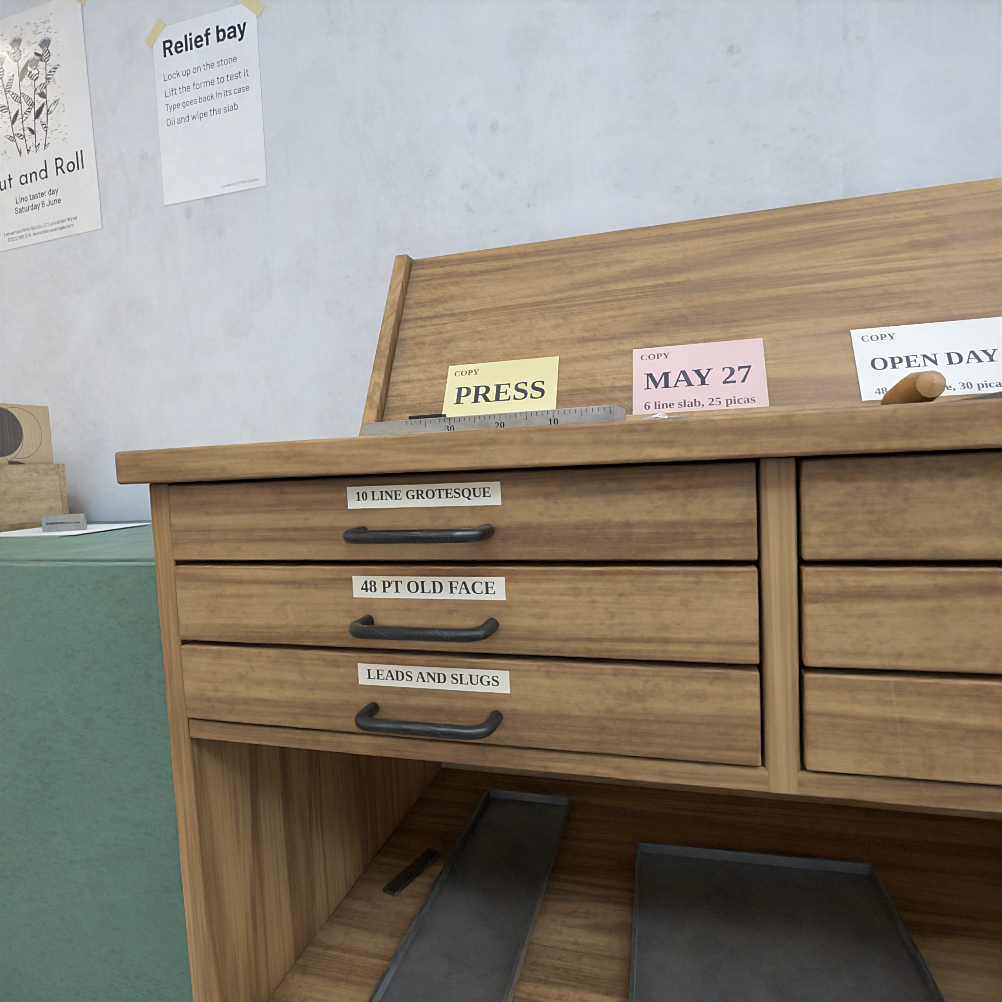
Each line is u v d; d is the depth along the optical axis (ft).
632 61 2.835
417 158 3.146
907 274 2.332
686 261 2.628
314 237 3.335
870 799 1.177
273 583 1.489
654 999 1.806
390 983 1.906
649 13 2.800
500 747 1.376
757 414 1.123
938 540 1.104
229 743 1.752
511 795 2.914
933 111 2.533
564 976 1.908
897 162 2.581
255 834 1.846
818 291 2.403
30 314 3.913
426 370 2.762
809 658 1.176
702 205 2.799
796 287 2.436
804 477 1.157
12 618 2.109
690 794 2.896
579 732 1.309
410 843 2.620
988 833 2.495
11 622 2.112
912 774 1.142
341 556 1.433
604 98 2.880
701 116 2.773
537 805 2.856
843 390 2.215
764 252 2.542
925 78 2.532
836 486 1.142
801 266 2.469
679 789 2.940
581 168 2.931
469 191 3.086
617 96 2.864
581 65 2.897
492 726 1.292
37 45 3.745
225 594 1.529
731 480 1.191
